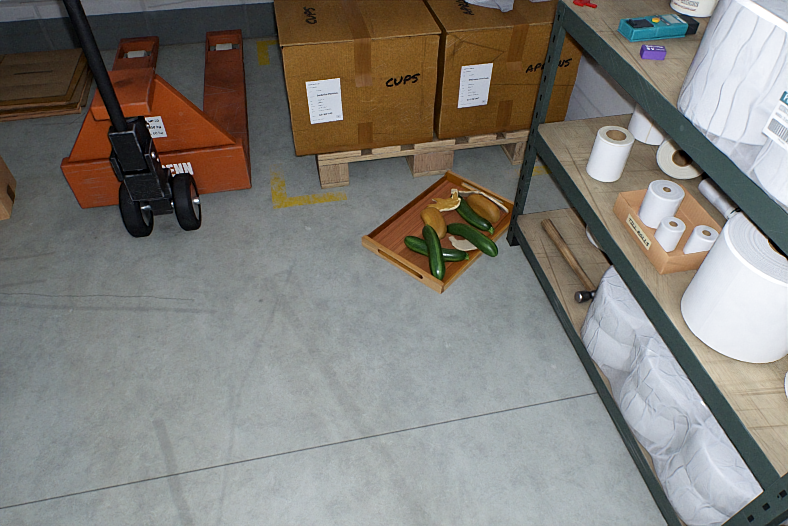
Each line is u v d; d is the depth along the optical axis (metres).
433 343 1.493
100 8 2.526
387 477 1.241
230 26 2.700
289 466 1.256
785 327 0.884
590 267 1.555
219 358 1.454
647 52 1.039
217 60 2.407
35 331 1.508
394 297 1.603
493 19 1.685
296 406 1.360
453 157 1.960
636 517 1.187
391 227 1.801
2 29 2.503
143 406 1.356
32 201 1.881
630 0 1.242
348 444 1.294
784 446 0.856
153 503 1.197
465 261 1.698
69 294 1.599
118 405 1.357
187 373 1.422
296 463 1.261
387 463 1.263
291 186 1.949
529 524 1.175
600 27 1.143
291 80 1.636
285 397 1.377
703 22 1.165
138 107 1.442
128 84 1.498
